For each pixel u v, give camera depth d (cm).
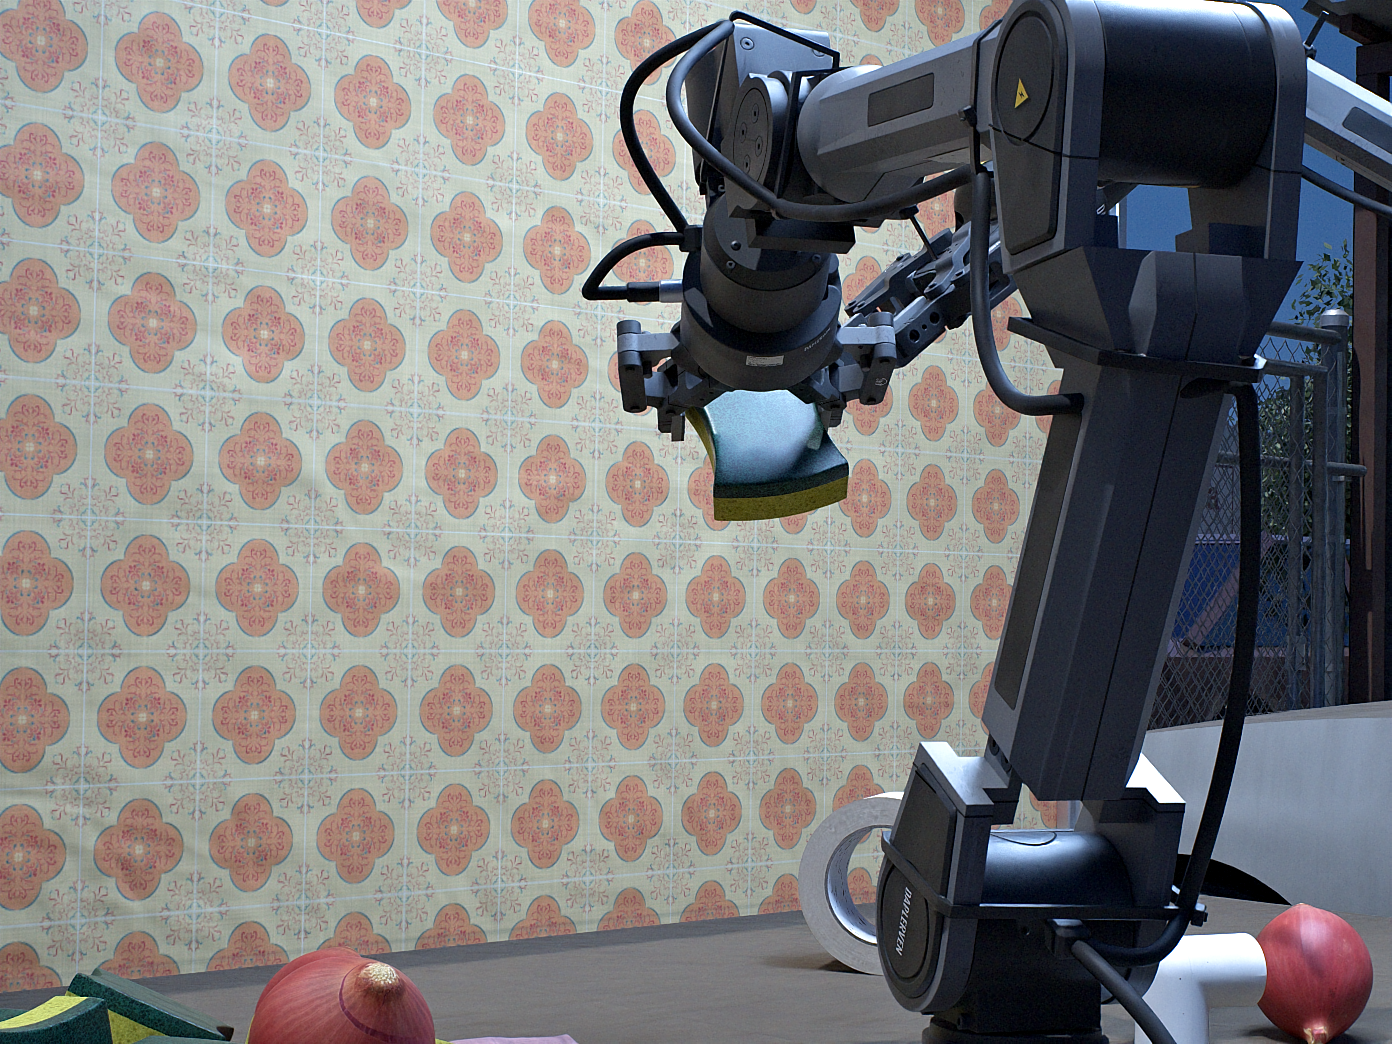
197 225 159.9
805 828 197.9
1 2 150.6
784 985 158.5
